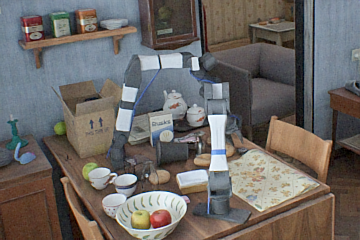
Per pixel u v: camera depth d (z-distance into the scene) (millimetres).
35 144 2246
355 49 3469
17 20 2248
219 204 1614
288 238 1700
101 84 2534
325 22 3264
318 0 3187
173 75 2746
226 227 1582
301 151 2106
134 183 1790
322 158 1963
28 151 2175
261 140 4014
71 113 2074
